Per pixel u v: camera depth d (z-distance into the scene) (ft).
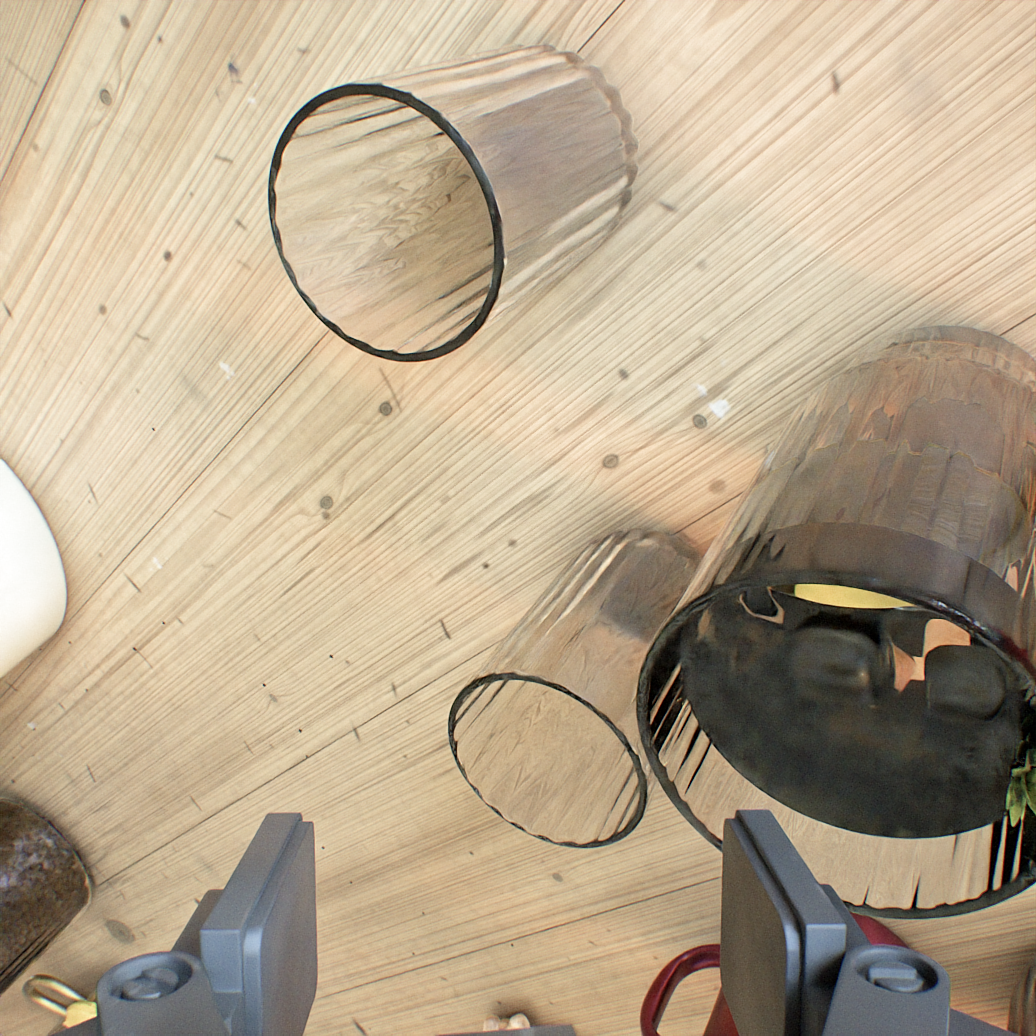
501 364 1.196
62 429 1.628
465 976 1.861
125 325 1.449
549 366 1.168
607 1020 1.727
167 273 1.366
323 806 1.805
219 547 1.592
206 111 1.213
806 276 0.990
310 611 1.566
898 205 0.923
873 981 0.399
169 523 1.619
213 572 1.628
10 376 1.623
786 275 0.998
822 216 0.957
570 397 1.175
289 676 1.669
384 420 1.317
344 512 1.430
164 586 1.706
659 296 1.068
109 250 1.393
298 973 0.497
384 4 1.051
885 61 0.874
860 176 0.926
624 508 1.215
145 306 1.414
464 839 1.666
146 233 1.348
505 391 1.212
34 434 1.667
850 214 0.945
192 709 1.846
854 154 0.920
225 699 1.784
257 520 1.521
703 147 0.976
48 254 1.451
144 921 2.366
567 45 0.988
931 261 0.933
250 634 1.662
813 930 0.417
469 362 1.215
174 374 1.452
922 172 0.902
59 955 2.704
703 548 1.192
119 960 2.540
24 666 2.048
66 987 2.613
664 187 1.011
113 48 1.230
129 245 1.372
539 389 1.189
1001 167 0.873
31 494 1.752
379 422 1.323
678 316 1.069
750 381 1.067
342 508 1.428
